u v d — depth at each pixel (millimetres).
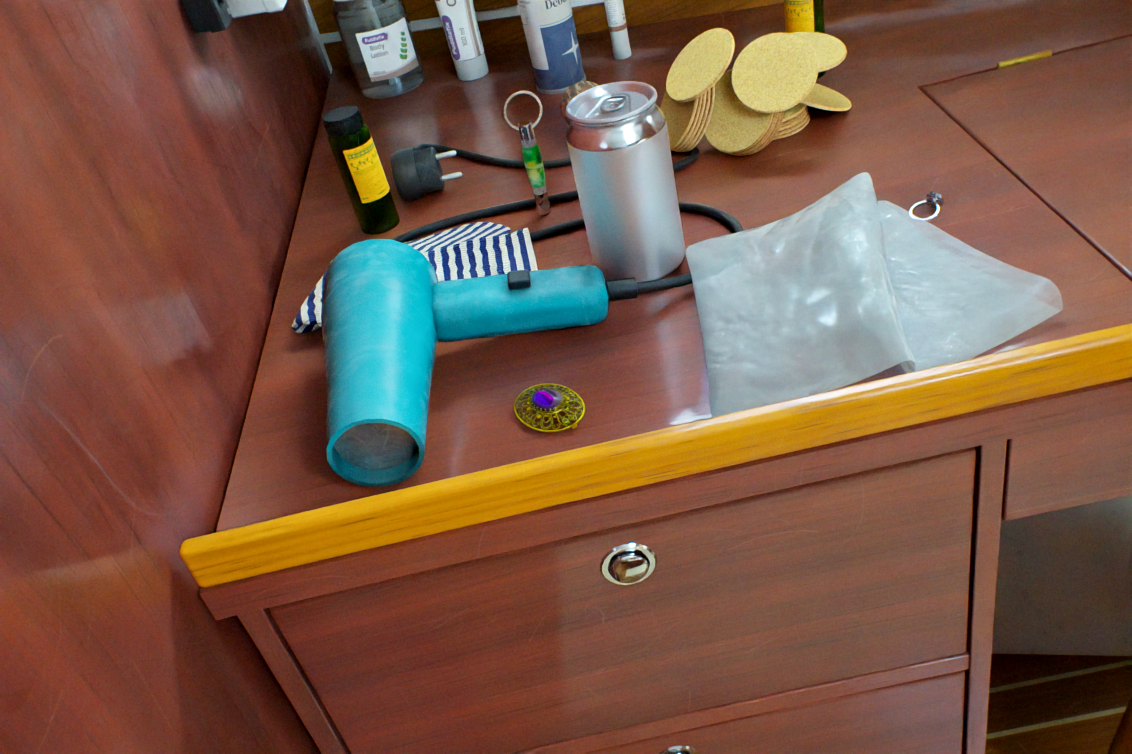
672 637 627
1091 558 1199
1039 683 1208
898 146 774
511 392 620
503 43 1144
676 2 1088
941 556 612
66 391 460
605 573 584
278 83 952
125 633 464
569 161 858
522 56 1103
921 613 642
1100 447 572
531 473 515
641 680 649
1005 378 515
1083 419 537
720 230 727
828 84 888
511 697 643
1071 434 564
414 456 572
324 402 651
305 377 679
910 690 690
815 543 592
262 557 526
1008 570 1222
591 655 628
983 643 668
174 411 565
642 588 597
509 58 1106
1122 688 1185
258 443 630
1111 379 524
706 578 599
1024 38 881
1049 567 1211
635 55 1038
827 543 593
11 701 378
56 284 473
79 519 447
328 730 639
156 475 527
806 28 873
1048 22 897
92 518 458
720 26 1055
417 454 567
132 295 547
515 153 904
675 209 668
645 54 1035
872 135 796
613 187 636
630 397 594
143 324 552
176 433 561
